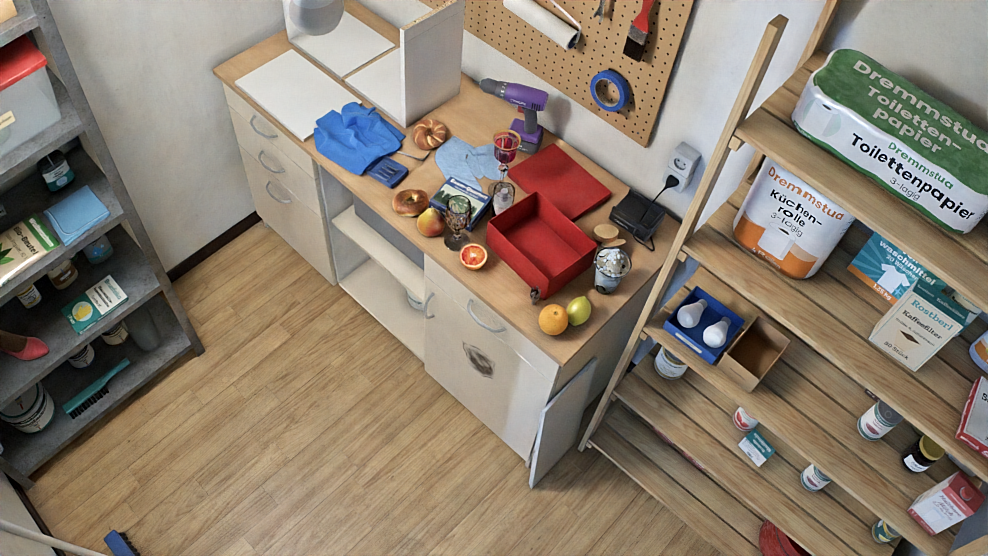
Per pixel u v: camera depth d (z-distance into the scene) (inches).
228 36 94.30
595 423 95.57
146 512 93.80
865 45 56.29
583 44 78.15
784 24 45.24
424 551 94.55
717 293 78.35
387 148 86.99
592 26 75.67
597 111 82.92
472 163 87.23
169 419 101.84
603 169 88.40
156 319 106.51
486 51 91.51
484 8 85.70
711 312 76.71
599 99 79.10
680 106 74.82
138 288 91.27
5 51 62.24
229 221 117.90
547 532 97.22
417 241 80.29
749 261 63.20
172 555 90.91
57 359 84.48
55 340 85.92
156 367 102.08
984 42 48.74
